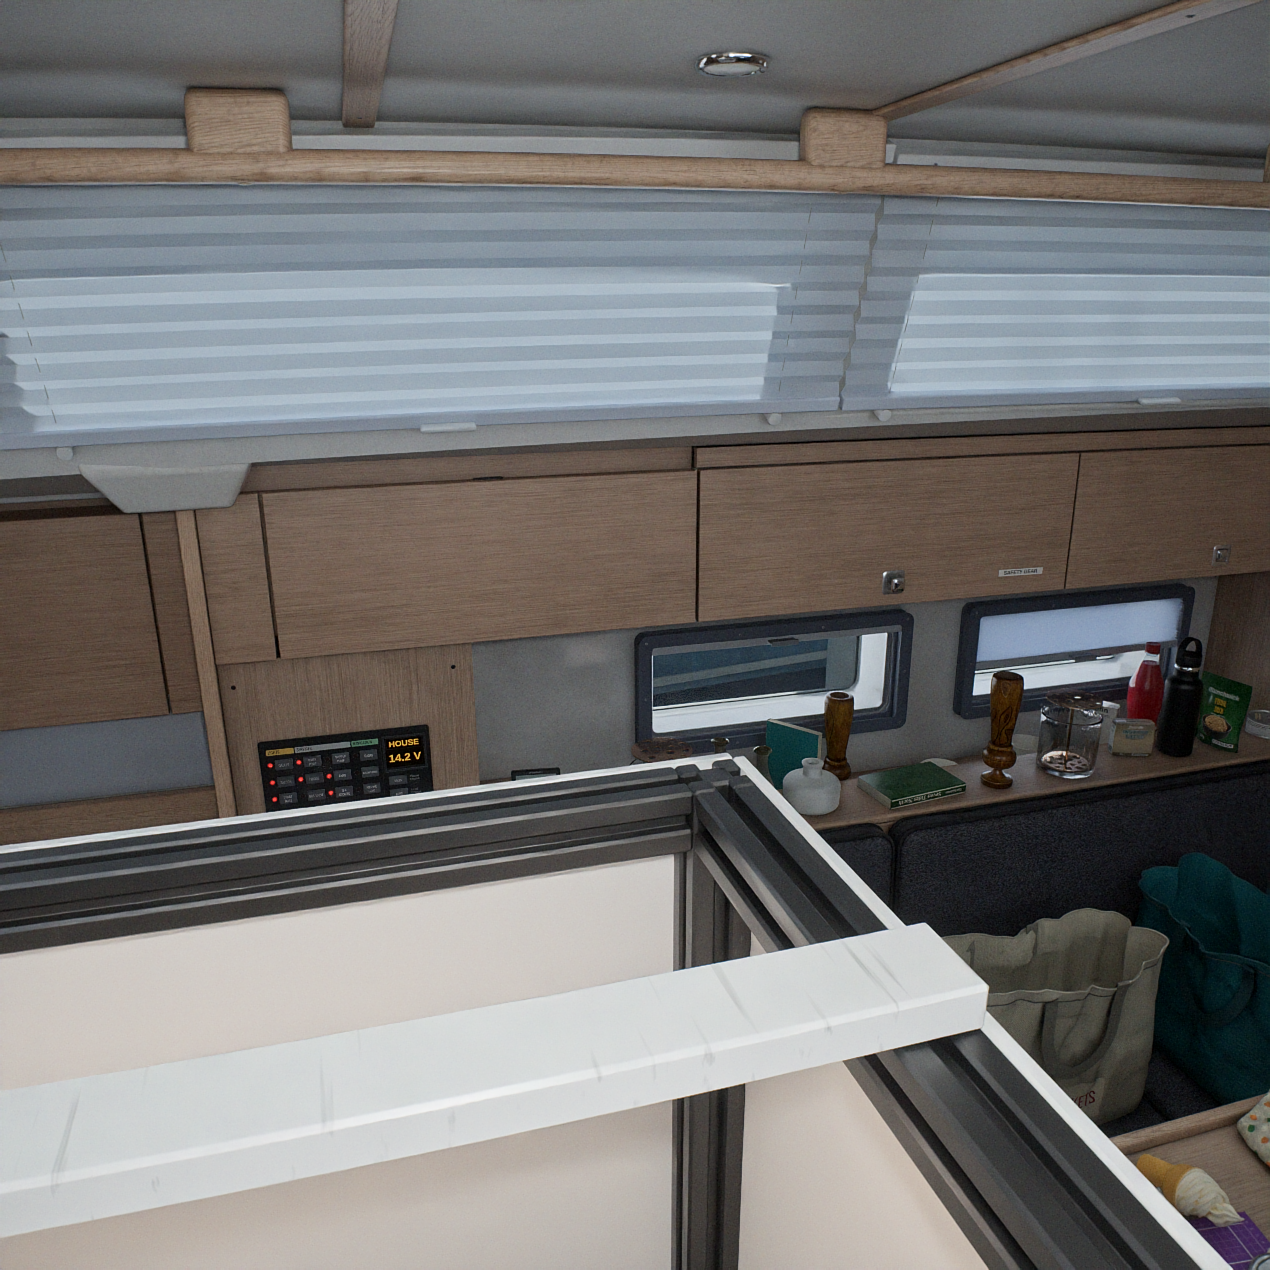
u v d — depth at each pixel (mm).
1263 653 2341
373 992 469
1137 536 1833
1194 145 1219
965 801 1940
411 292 1178
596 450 1553
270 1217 489
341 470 1461
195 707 1687
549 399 1306
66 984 426
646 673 2071
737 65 804
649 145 1115
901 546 1706
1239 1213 1220
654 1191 555
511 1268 542
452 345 1234
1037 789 2015
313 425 1247
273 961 450
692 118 1073
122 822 1784
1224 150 1252
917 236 1265
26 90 871
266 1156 243
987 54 793
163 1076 261
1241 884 1877
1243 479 1862
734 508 1605
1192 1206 1198
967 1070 291
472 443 1338
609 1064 266
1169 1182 1226
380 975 468
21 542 1542
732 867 426
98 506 1649
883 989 294
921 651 2277
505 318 1225
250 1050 271
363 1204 503
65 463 1231
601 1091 266
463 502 1488
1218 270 1390
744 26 718
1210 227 1347
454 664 1575
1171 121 1065
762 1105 491
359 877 420
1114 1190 243
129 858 398
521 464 1529
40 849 405
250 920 442
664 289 1243
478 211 1137
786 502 1626
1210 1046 1743
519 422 1306
